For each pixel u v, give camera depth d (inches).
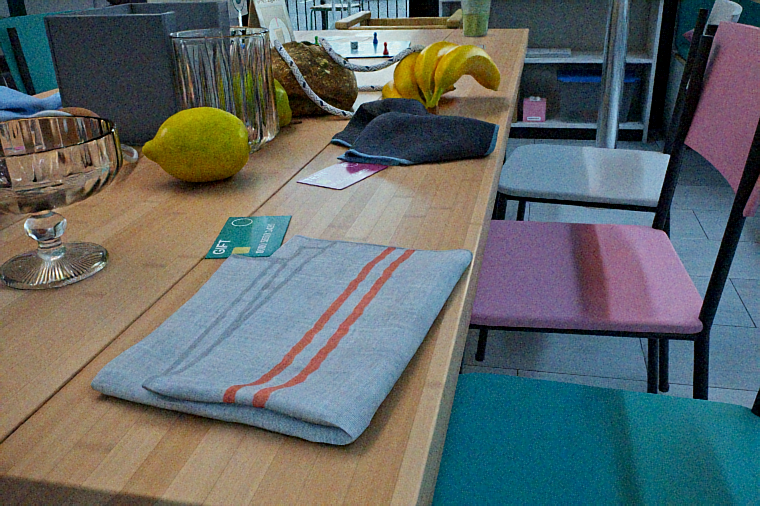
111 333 16.41
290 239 21.07
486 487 26.97
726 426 29.89
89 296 18.26
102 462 12.21
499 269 45.11
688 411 30.92
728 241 36.16
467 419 30.89
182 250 20.92
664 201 49.63
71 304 17.86
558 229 51.12
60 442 12.76
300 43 37.97
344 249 20.09
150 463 12.15
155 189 26.51
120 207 24.72
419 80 35.39
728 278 82.73
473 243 20.72
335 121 36.18
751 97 39.65
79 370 15.05
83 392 14.21
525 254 47.17
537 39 147.23
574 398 32.07
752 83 39.99
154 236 22.04
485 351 69.51
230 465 12.04
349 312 16.28
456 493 26.72
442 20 93.16
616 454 28.47
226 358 14.59
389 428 12.83
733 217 35.67
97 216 23.93
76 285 18.90
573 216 103.15
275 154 30.60
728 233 36.05
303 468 11.91
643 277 43.38
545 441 29.35
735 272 84.17
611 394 32.26
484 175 26.84
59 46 31.28
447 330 16.05
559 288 42.36
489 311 39.96
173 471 11.94
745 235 94.53
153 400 13.44
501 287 42.73
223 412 12.95
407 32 73.83
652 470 27.55
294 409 12.42
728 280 82.25
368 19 94.87
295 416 12.48
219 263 19.95
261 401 12.63
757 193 34.30
